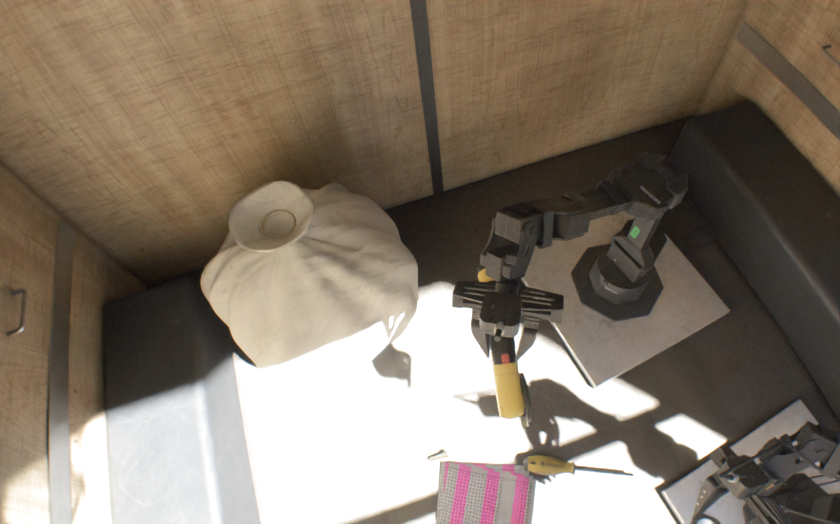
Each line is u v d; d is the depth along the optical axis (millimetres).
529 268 1218
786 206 1051
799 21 1005
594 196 723
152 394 926
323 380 988
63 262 941
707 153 1165
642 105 1354
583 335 1122
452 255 1273
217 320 1129
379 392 1105
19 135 805
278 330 840
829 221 1024
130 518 810
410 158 1224
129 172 968
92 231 1060
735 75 1255
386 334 1011
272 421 1086
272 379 888
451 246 1287
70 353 880
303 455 1045
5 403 675
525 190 1363
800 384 1045
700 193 1241
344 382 1048
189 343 978
